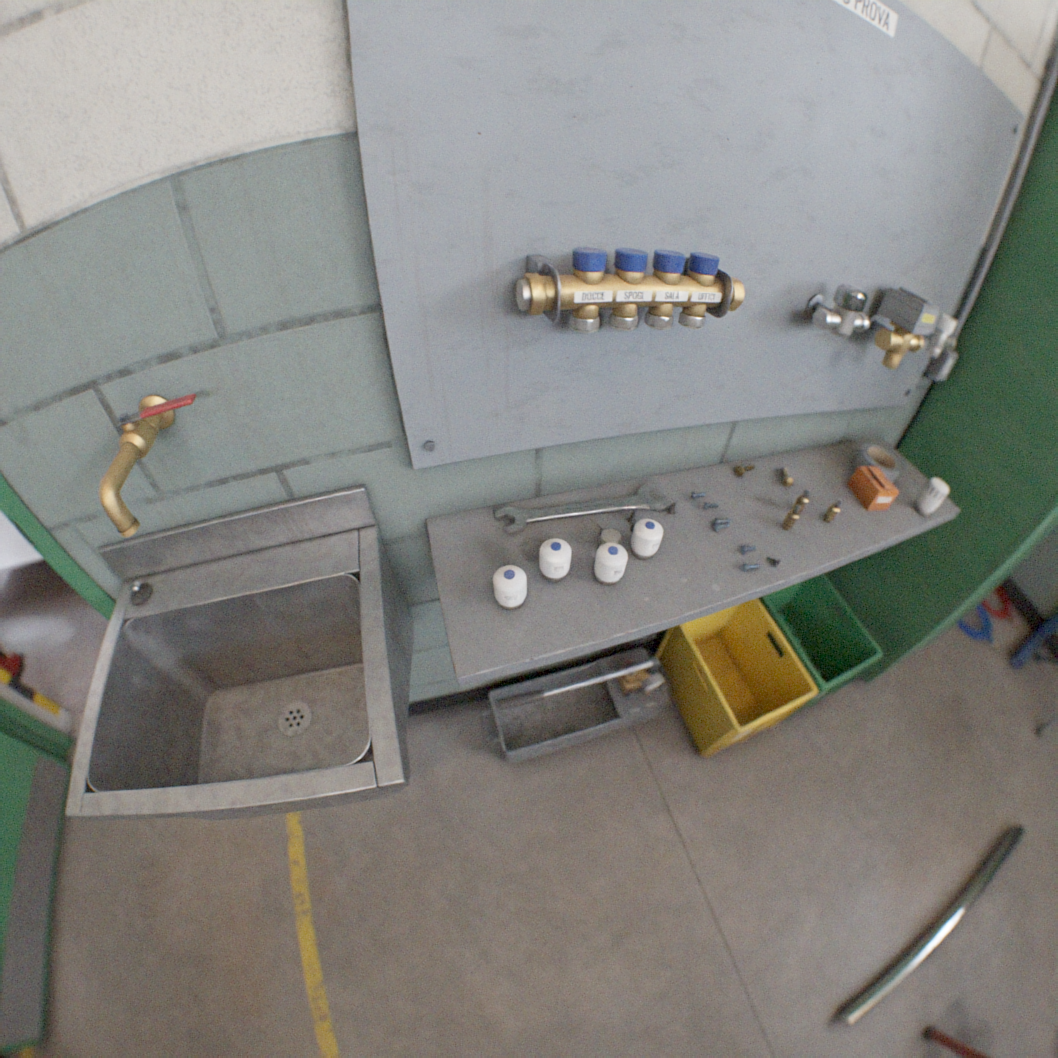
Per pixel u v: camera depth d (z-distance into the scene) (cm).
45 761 83.8
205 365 42.1
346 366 49.3
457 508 72.6
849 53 29.8
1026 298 56.3
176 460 48.7
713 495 77.9
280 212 34.1
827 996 66.5
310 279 40.4
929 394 89.2
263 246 35.9
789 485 80.0
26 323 27.9
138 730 47.9
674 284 43.9
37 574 152.4
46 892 62.0
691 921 87.0
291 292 40.6
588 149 37.0
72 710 110.0
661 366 61.4
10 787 66.3
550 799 112.0
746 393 70.3
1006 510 73.9
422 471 64.9
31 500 41.4
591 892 93.8
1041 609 139.9
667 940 83.9
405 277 42.3
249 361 44.1
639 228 45.2
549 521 72.0
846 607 123.8
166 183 27.0
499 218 40.6
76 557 51.1
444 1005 71.3
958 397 81.1
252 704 69.3
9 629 127.4
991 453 75.5
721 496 77.8
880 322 66.0
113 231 27.4
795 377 70.7
